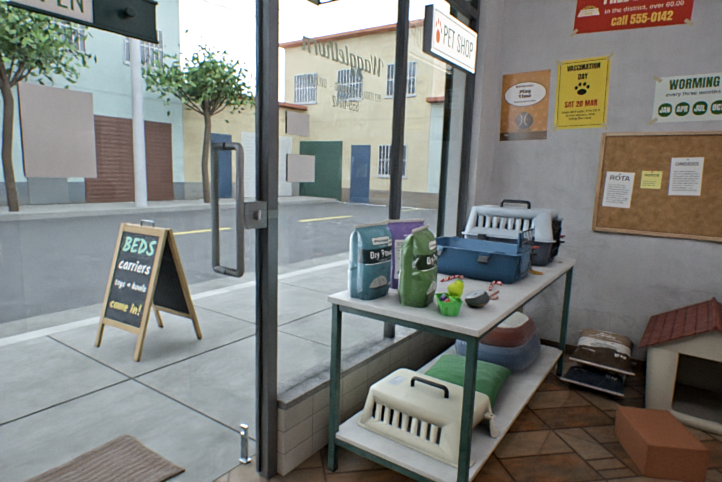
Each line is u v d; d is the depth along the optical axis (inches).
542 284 79.06
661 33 103.25
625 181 109.69
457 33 97.87
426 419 66.32
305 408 72.00
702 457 70.45
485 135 120.81
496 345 94.03
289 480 68.61
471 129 117.70
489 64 117.53
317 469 71.34
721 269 101.62
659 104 104.77
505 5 121.44
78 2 41.36
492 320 58.37
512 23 120.92
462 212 120.08
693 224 103.16
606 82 110.18
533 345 97.22
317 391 73.42
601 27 109.59
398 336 96.65
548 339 124.20
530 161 122.00
